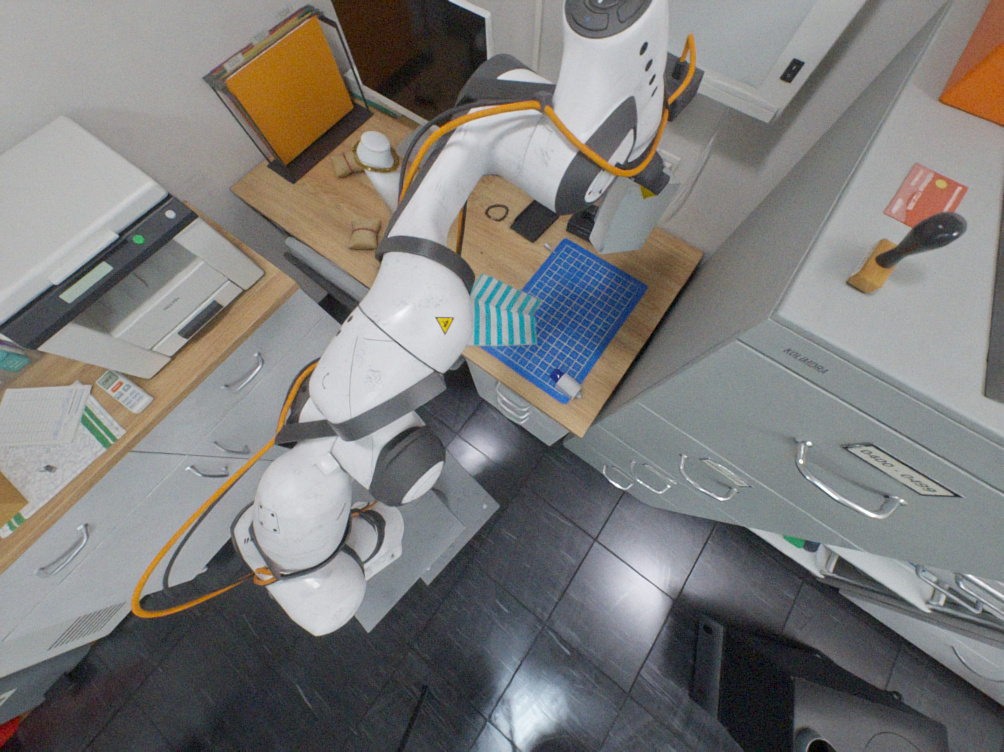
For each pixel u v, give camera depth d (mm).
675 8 585
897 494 402
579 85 274
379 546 748
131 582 1096
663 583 1397
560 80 281
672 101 382
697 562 1418
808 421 395
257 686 1313
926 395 281
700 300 684
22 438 794
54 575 864
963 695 1277
